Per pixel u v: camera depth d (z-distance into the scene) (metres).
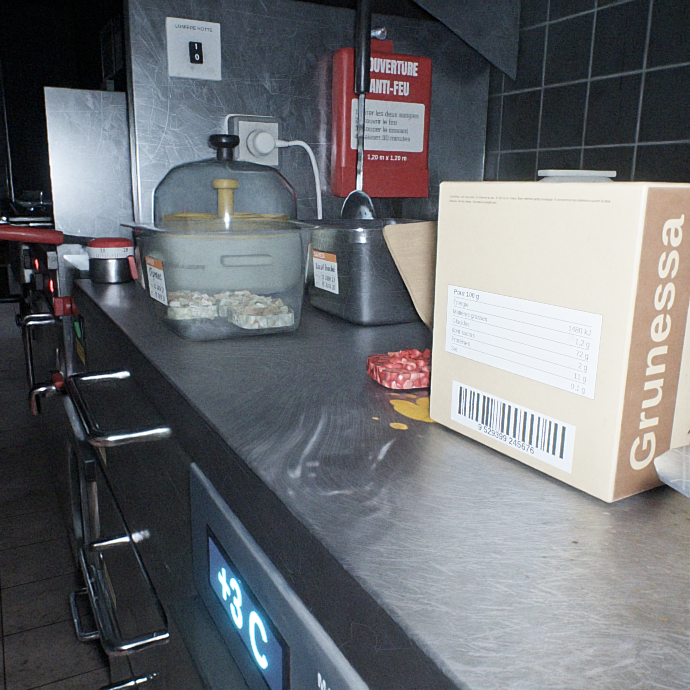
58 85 5.924
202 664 0.397
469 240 0.359
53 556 1.918
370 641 0.238
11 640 1.565
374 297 0.665
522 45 1.171
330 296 0.712
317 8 1.070
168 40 0.967
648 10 0.950
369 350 0.582
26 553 1.932
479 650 0.206
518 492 0.314
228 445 0.370
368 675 0.242
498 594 0.235
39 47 5.797
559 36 1.096
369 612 0.237
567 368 0.311
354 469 0.337
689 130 0.912
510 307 0.338
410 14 1.447
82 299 0.899
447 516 0.290
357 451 0.360
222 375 0.499
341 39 1.100
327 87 1.106
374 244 0.648
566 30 1.082
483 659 0.202
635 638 0.213
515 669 0.198
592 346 0.298
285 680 0.313
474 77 1.233
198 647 0.412
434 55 1.185
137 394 0.651
